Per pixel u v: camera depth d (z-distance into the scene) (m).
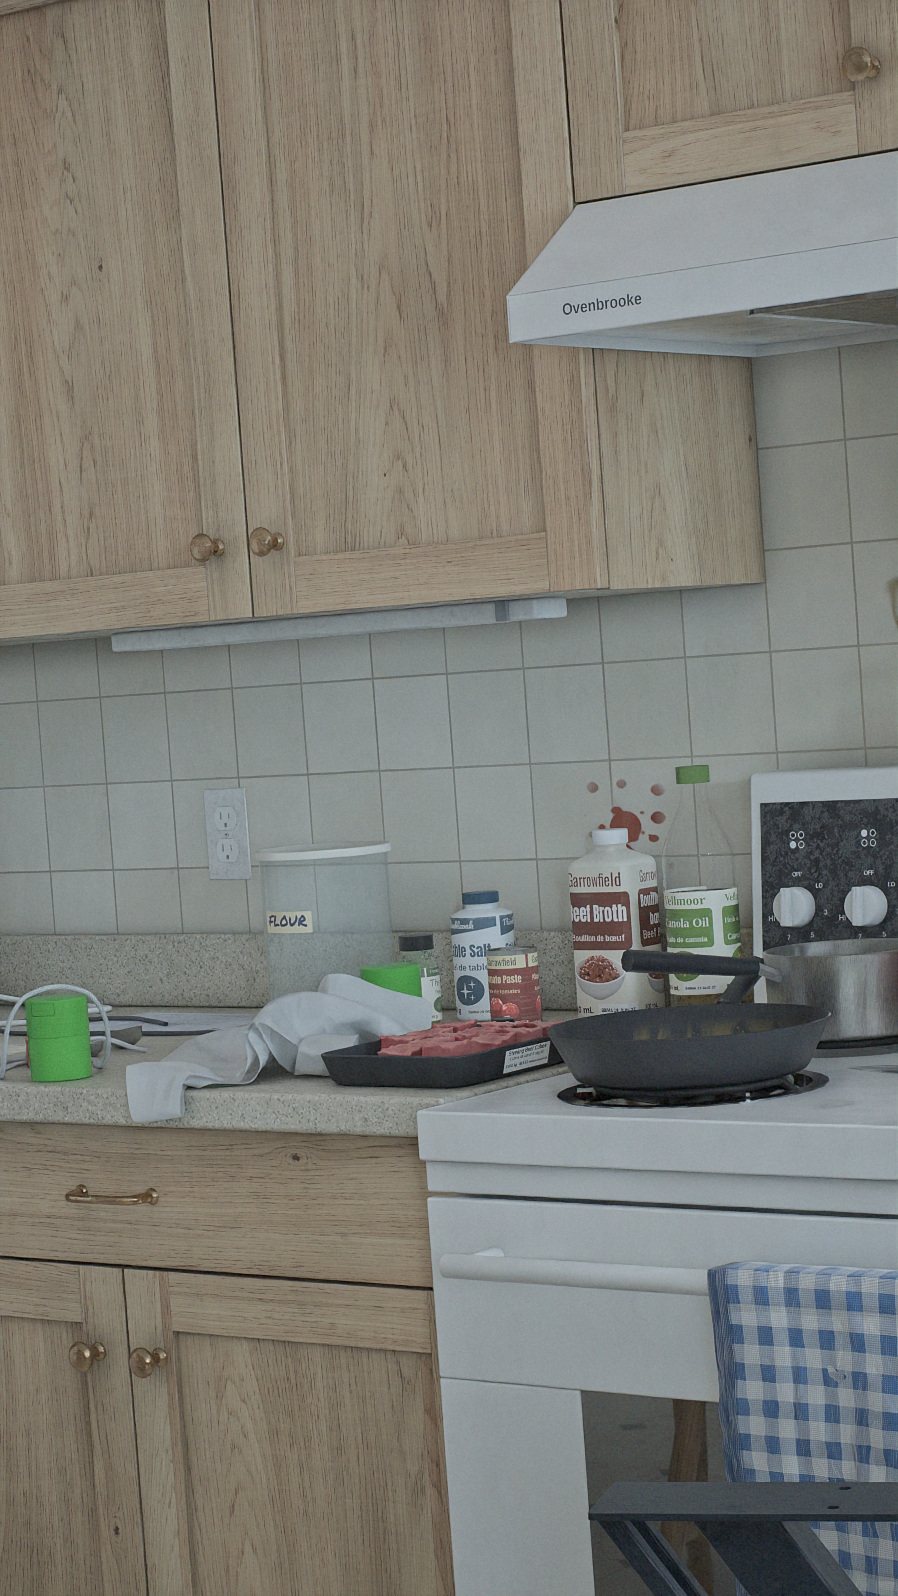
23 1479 3.453
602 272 3.085
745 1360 2.714
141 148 3.578
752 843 3.459
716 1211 2.808
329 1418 3.195
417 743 3.804
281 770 3.929
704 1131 2.800
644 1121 2.836
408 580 3.397
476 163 3.314
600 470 3.265
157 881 4.062
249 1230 3.226
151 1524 3.337
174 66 3.530
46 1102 3.329
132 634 3.765
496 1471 2.966
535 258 3.176
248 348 3.500
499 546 3.325
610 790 3.649
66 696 4.129
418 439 3.385
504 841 3.741
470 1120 2.948
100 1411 3.367
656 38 3.175
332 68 3.413
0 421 3.736
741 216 3.052
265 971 3.948
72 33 3.624
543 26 3.243
